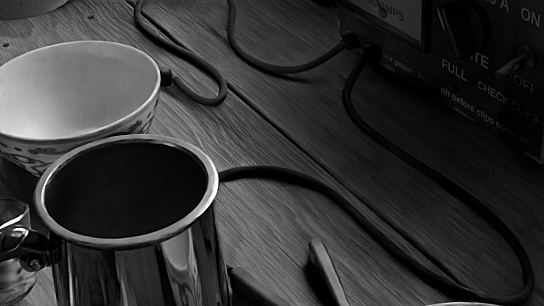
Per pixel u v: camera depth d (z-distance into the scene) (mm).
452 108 689
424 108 720
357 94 740
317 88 749
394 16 707
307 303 562
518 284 564
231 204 640
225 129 710
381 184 649
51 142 599
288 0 870
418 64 704
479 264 580
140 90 684
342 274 580
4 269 537
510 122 642
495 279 569
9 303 545
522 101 625
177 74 776
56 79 701
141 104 682
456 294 556
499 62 631
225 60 790
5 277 538
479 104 663
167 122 721
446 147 679
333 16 842
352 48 755
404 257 581
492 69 639
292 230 615
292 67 759
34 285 583
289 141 695
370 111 720
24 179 672
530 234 599
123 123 612
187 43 816
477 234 603
